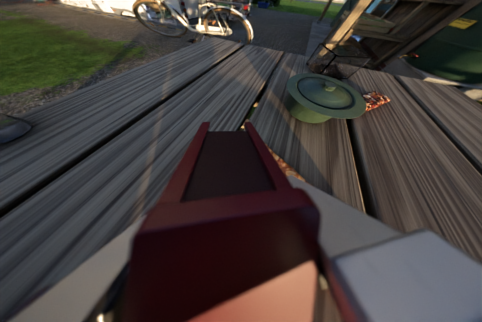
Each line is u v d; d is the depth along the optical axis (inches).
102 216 3.96
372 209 4.72
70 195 4.26
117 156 5.28
